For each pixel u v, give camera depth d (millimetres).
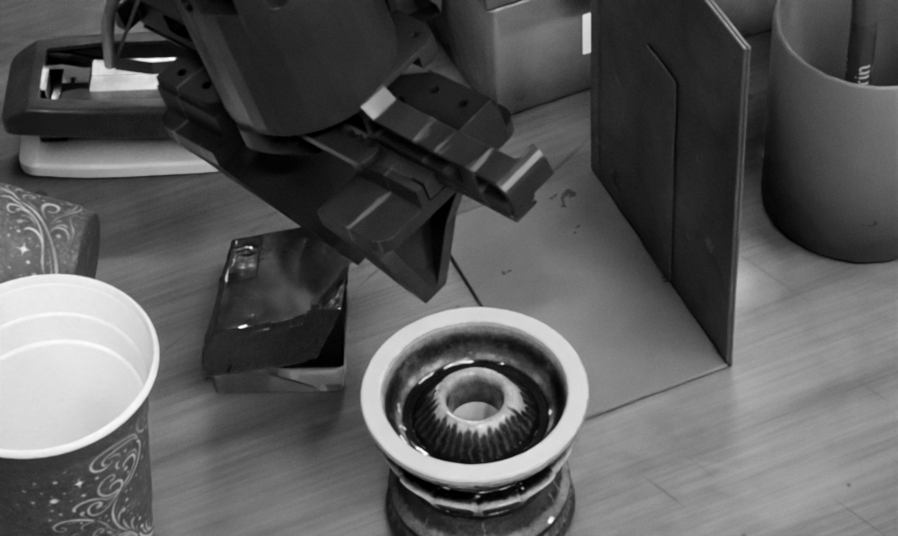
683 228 966
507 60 1049
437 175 741
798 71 950
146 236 1034
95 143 1062
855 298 992
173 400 972
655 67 935
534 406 893
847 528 915
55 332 881
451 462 879
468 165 722
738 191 901
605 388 963
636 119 976
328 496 936
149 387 833
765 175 1017
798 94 958
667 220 977
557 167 1050
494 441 877
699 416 954
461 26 1066
